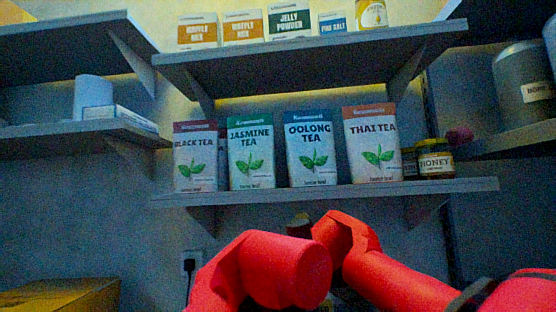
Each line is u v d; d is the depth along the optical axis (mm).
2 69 862
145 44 767
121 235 859
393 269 262
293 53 614
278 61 647
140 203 869
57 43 739
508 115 555
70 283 672
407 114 810
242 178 611
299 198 543
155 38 961
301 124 634
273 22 688
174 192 637
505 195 742
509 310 163
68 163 924
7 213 922
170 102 913
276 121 857
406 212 747
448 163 557
